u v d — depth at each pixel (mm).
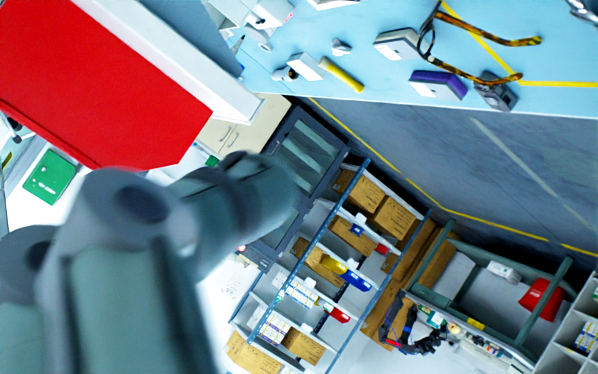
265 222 83
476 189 4061
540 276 4330
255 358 5049
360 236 5478
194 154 5081
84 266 56
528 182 3386
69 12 390
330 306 5200
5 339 70
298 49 1303
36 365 66
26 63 386
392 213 5291
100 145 410
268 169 88
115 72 406
